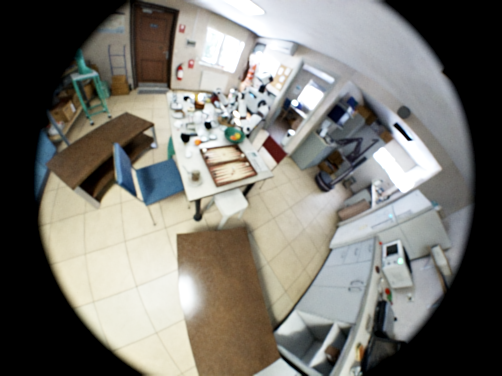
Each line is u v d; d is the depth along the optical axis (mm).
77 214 612
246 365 379
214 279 698
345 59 1234
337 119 1994
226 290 682
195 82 2979
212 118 1305
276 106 2813
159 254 905
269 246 1469
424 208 718
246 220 1557
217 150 1019
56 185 540
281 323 903
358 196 2458
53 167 390
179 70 2343
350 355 278
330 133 3231
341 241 1642
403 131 1589
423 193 985
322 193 2796
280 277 1268
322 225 2132
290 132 3047
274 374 413
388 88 1006
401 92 825
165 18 1265
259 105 1131
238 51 2807
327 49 1306
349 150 3354
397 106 1043
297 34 1365
